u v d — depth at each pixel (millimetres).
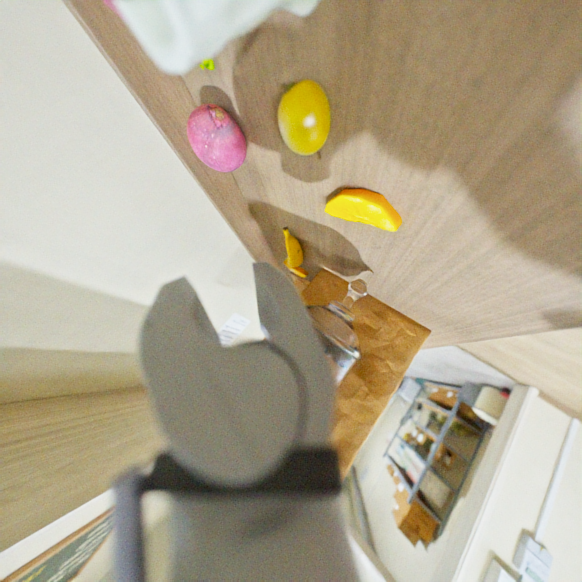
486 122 102
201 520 51
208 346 76
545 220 117
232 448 54
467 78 95
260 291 119
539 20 73
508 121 97
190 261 412
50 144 200
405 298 296
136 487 54
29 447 272
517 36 78
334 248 321
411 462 2640
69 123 202
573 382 1284
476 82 94
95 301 313
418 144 129
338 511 61
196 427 57
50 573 658
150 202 297
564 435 1465
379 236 225
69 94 193
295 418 61
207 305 535
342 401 303
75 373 353
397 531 2550
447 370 2605
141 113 238
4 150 183
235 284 582
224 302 589
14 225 211
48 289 261
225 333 694
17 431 277
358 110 137
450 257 183
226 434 56
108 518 771
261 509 53
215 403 62
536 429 1508
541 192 109
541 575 1189
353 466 4778
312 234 333
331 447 55
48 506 241
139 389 491
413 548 2219
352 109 139
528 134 96
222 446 54
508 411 1658
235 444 55
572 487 1349
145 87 217
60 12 168
